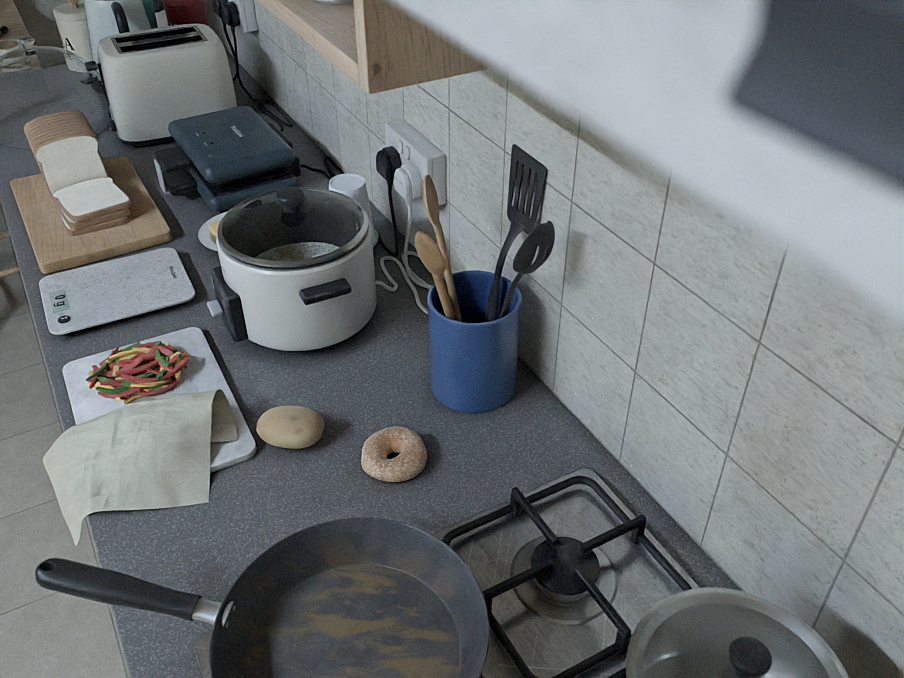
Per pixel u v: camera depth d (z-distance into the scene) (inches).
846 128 2.81
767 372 31.39
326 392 46.97
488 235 48.12
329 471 42.37
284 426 42.51
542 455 43.23
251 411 45.77
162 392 46.08
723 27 3.51
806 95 2.93
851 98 2.80
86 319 51.02
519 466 42.63
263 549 38.64
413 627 33.16
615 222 36.94
